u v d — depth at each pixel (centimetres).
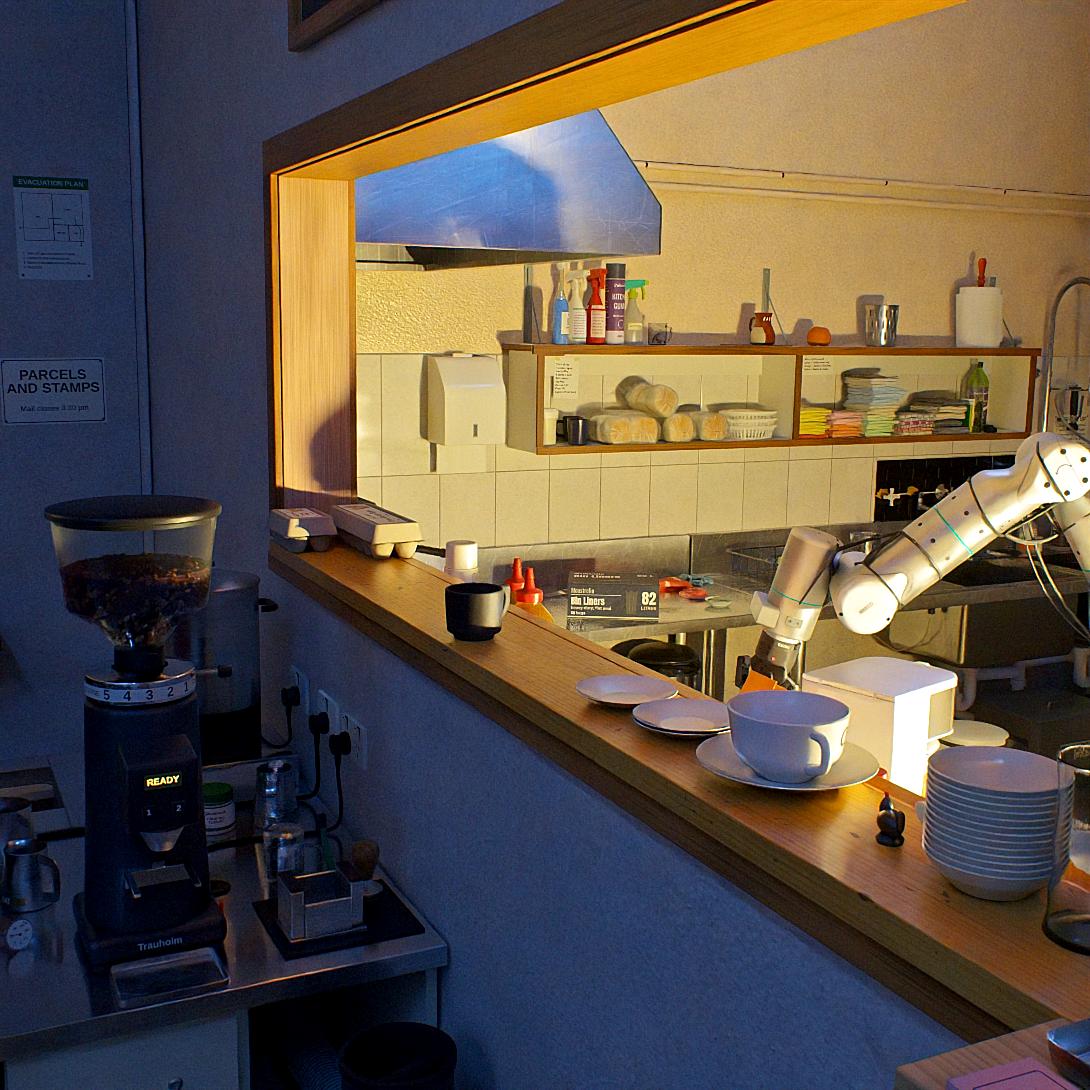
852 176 514.9
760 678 169.7
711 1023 133.4
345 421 274.1
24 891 205.2
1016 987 91.5
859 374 519.9
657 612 425.4
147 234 396.3
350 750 236.4
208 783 242.3
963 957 95.9
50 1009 177.1
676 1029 139.7
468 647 184.5
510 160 291.8
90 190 393.4
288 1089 232.0
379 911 206.8
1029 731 518.1
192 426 352.2
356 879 198.9
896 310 510.4
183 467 366.7
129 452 409.8
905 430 516.1
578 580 430.5
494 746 179.6
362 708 231.9
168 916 190.4
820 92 502.4
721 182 489.1
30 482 398.4
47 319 393.6
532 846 170.2
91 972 187.3
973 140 538.7
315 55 234.6
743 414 484.7
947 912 102.9
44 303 392.5
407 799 213.2
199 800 194.6
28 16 379.1
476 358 448.6
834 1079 115.5
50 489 401.2
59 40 383.6
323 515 258.9
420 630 194.6
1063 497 212.9
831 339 522.3
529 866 171.5
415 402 448.3
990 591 483.9
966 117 535.3
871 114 514.4
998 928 100.3
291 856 214.4
